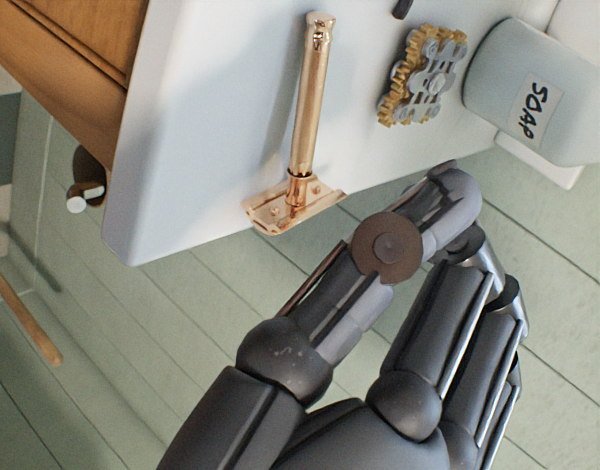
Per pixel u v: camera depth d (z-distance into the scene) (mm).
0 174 1109
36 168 1055
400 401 107
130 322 972
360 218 638
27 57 300
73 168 416
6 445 894
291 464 103
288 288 727
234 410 107
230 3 198
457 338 119
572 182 461
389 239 117
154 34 200
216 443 104
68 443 944
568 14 424
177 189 238
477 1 329
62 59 277
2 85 997
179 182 236
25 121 1047
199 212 257
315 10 233
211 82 216
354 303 115
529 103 349
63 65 277
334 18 228
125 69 250
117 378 1054
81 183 383
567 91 335
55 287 1124
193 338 872
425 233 119
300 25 232
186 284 851
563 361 528
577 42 426
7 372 1010
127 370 1022
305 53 236
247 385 110
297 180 270
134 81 212
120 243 242
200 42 199
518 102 354
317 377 113
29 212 1114
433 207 121
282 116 260
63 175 1003
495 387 127
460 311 122
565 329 520
